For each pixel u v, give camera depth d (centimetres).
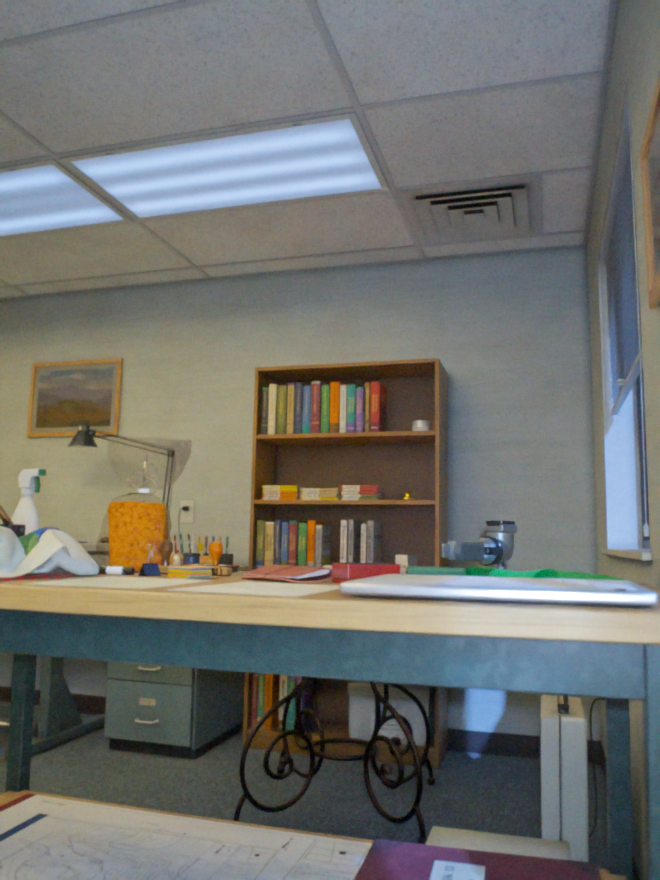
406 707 323.2
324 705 361.6
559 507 345.2
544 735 194.5
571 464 346.3
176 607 104.0
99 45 217.3
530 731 335.0
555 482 347.3
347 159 280.4
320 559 344.6
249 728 343.5
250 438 394.9
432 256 376.8
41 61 224.9
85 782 287.9
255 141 268.7
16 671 188.9
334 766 316.8
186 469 403.2
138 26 208.9
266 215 332.5
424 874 121.5
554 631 89.3
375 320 384.1
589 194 304.5
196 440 403.9
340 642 100.7
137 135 267.0
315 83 234.6
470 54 218.7
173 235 356.2
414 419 368.8
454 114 250.3
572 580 116.5
